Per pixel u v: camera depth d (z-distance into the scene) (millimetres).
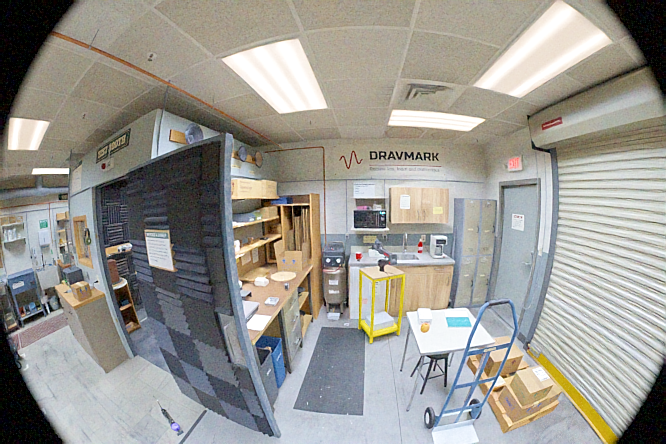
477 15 564
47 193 1447
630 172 510
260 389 992
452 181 3159
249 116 2078
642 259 417
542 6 289
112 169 1125
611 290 704
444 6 575
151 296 1079
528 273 2042
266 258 2939
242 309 947
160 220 931
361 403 1498
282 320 1799
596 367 615
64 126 724
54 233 1756
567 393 810
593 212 975
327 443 1070
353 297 2968
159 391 1206
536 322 1629
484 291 2945
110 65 535
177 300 1007
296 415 1347
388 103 1913
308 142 3339
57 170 1447
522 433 721
